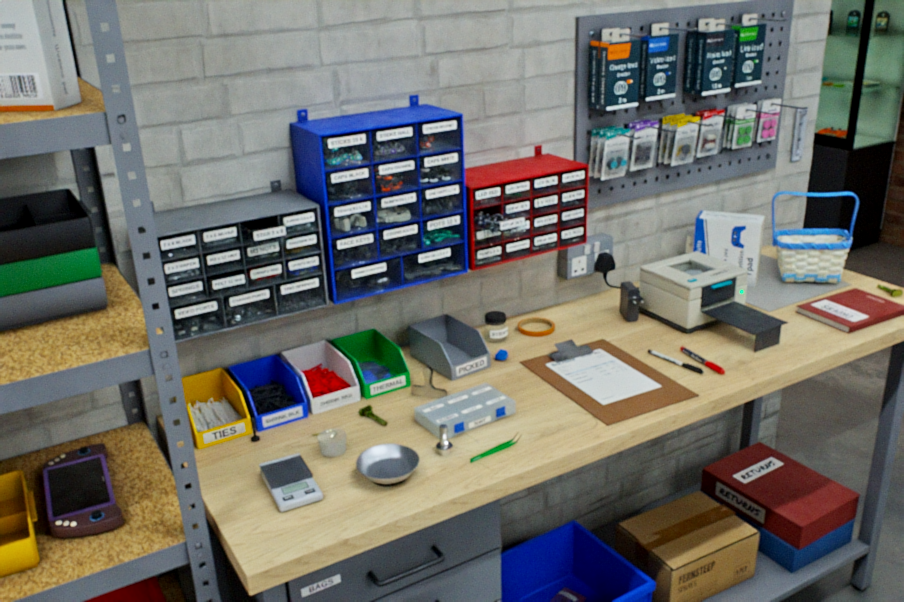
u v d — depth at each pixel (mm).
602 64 1976
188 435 1321
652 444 2602
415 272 1829
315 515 1432
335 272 1835
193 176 1652
